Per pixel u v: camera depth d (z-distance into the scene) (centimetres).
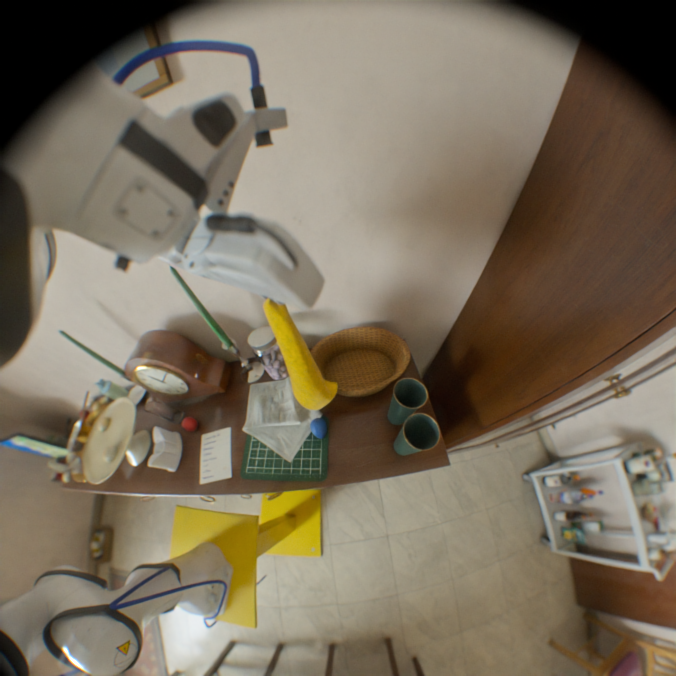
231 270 11.8
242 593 35.6
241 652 66.2
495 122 10.9
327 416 47.7
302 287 12.2
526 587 80.4
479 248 33.7
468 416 56.3
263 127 6.2
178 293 32.9
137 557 85.4
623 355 14.2
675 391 33.5
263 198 21.9
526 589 79.8
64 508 64.5
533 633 63.7
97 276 20.6
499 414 42.7
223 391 49.5
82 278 18.8
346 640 74.4
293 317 48.2
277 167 18.0
